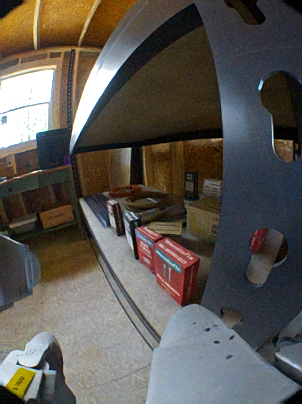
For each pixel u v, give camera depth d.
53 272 0.835
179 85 0.182
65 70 1.103
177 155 0.913
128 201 0.839
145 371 0.294
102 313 0.582
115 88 0.103
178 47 0.087
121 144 1.158
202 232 0.453
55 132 1.052
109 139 0.817
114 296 0.700
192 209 0.464
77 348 0.358
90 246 1.184
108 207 0.510
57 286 0.717
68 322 0.489
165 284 0.270
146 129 0.608
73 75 1.198
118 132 0.611
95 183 1.829
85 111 0.186
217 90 0.188
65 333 0.420
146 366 0.322
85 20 0.561
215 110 0.310
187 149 0.903
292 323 0.128
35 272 0.053
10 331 0.271
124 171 1.404
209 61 0.106
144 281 0.313
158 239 0.296
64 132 1.105
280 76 0.088
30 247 1.100
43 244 1.175
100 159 1.785
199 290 0.273
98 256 0.942
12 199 1.193
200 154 0.828
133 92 0.203
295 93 0.063
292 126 0.293
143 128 0.577
